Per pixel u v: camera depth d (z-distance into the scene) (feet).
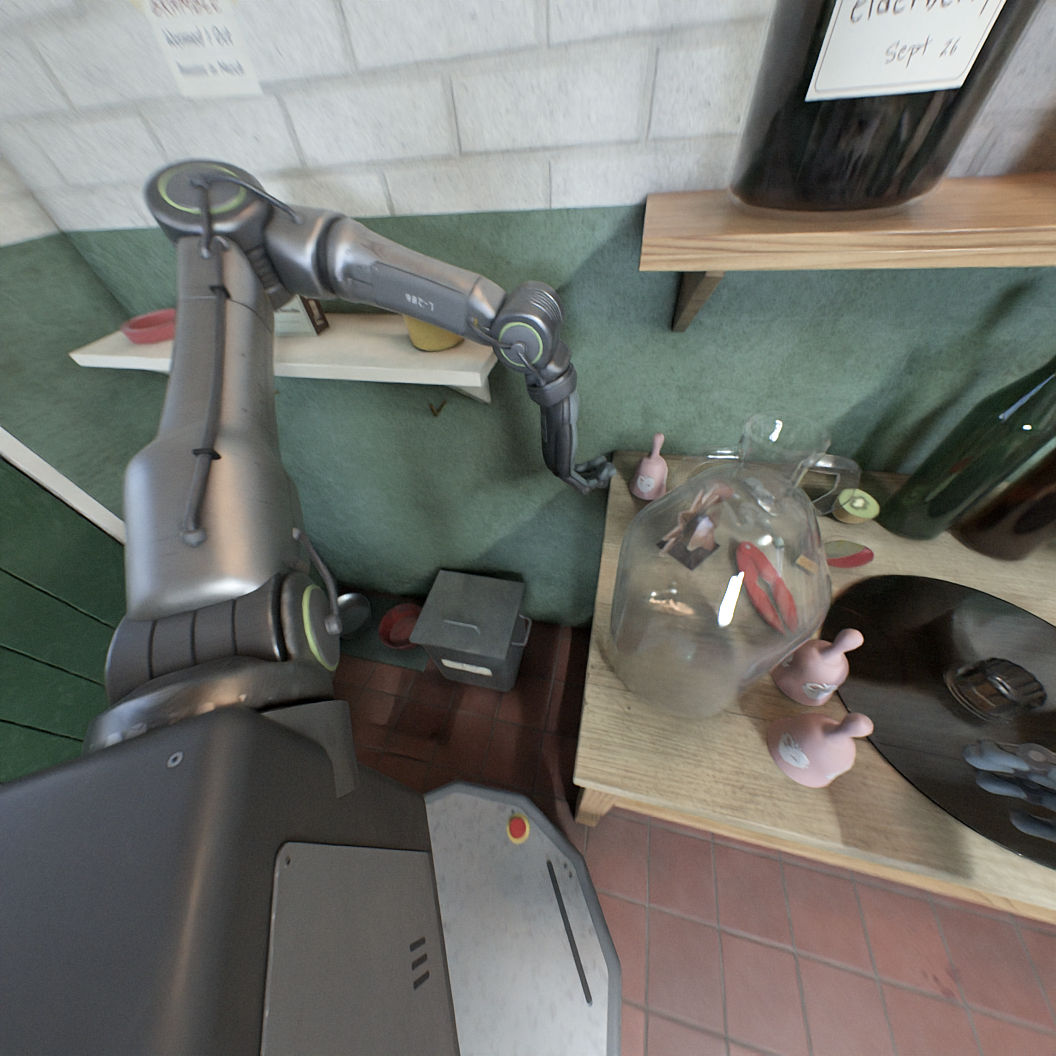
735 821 1.171
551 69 1.321
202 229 1.129
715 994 2.538
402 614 4.546
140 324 2.165
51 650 2.385
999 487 1.986
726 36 1.190
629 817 3.190
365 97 1.480
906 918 2.704
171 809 0.433
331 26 1.363
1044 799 0.935
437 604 3.540
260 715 0.552
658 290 1.734
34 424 2.168
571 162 1.484
